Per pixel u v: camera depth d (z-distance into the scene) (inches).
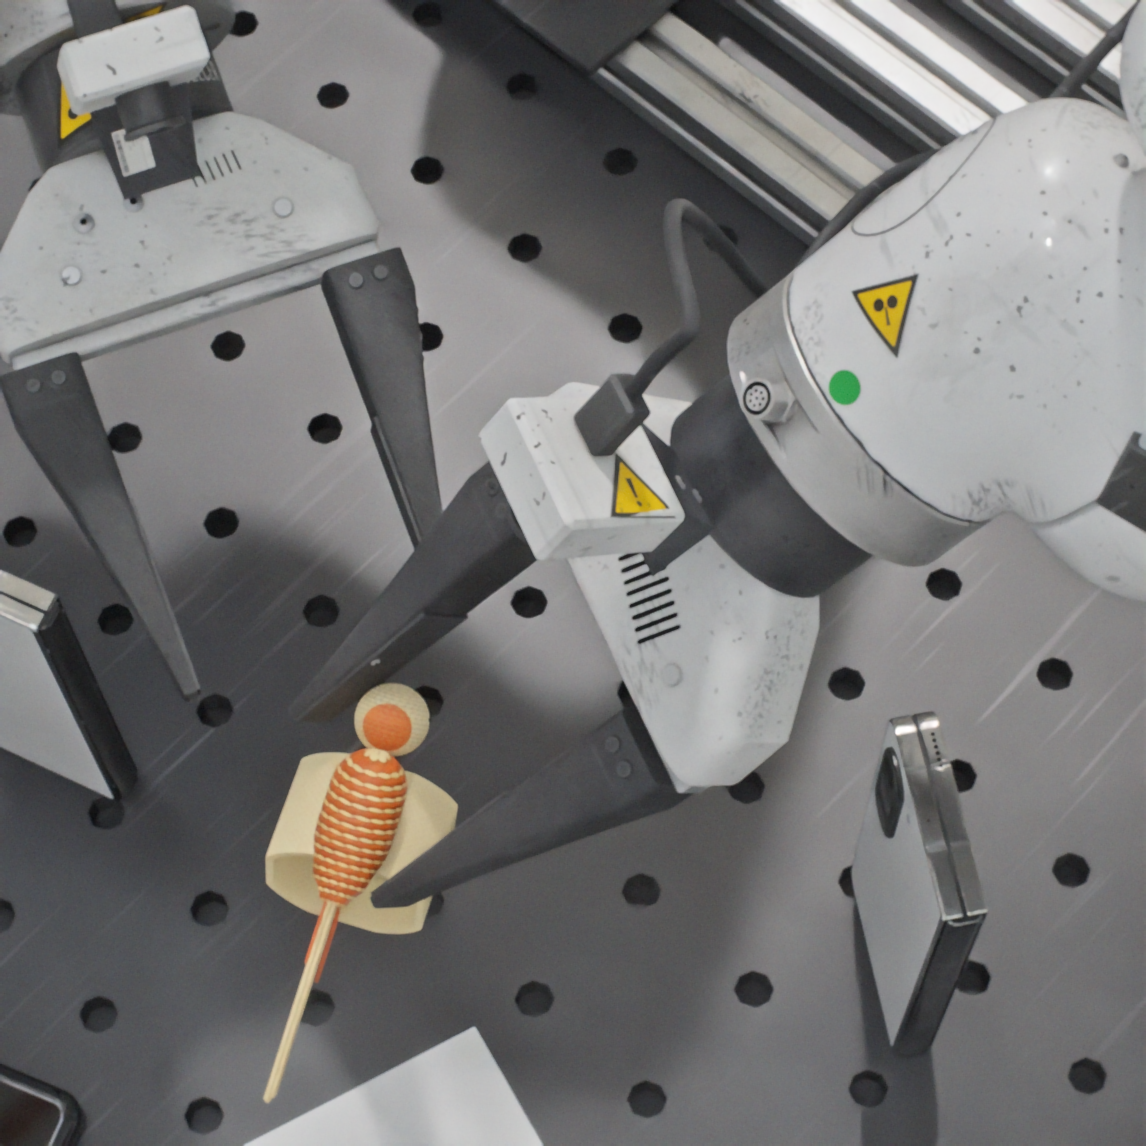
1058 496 25.91
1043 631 39.45
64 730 36.52
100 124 30.31
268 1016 37.41
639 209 42.28
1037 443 25.64
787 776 38.66
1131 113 23.90
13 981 37.65
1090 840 38.21
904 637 39.45
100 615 39.82
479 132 42.88
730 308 41.58
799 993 37.43
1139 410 25.23
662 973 37.57
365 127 42.95
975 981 37.93
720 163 42.07
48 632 33.26
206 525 40.52
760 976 37.68
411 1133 36.71
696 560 28.01
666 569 28.23
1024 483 26.08
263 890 38.12
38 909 38.05
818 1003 37.37
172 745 38.98
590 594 28.79
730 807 38.49
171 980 37.63
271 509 40.40
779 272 41.81
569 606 39.72
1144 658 39.26
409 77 43.30
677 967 37.60
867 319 25.77
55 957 37.78
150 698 39.26
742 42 43.46
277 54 43.52
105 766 37.43
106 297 31.30
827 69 42.75
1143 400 25.20
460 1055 37.12
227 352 41.96
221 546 40.18
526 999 37.94
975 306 25.18
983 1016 37.25
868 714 39.00
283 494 40.49
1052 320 25.02
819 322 26.18
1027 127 25.42
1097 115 25.71
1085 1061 37.17
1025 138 25.27
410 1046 37.22
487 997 37.48
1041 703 39.02
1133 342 25.02
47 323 31.20
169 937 37.87
